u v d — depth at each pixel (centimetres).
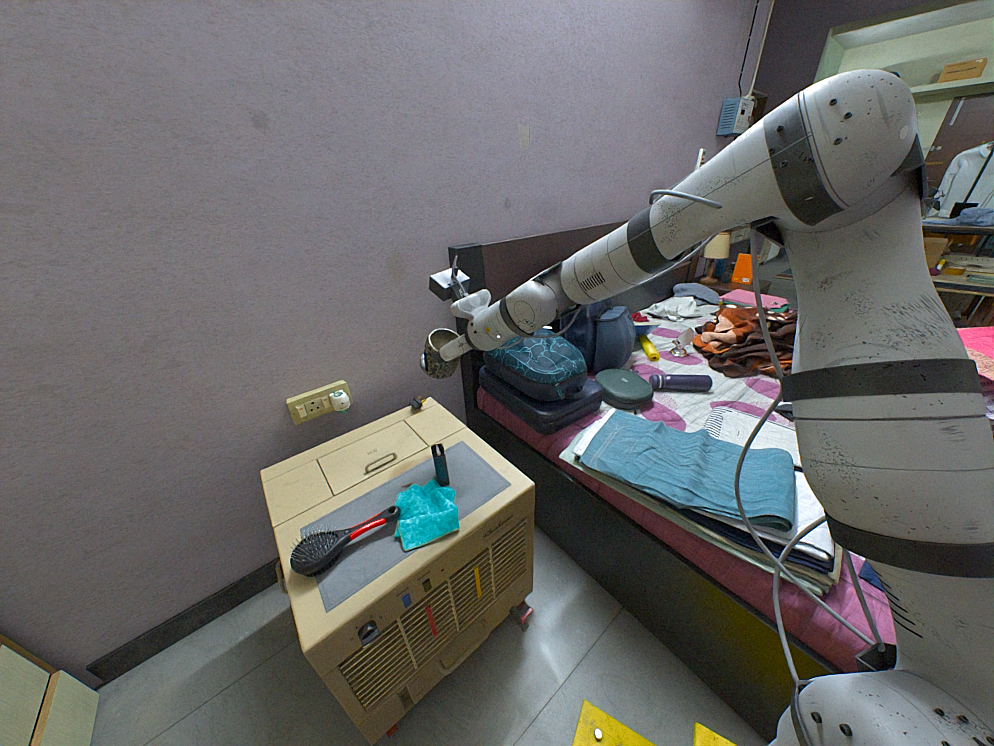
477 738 82.1
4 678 71.7
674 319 184.5
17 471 70.0
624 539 93.5
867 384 21.0
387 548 68.8
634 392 115.1
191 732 85.0
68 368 69.7
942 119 479.6
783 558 30.5
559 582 114.0
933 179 503.1
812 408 23.7
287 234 86.0
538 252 135.7
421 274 113.6
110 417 76.6
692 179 29.3
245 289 84.4
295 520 75.9
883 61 502.3
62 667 87.1
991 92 442.8
